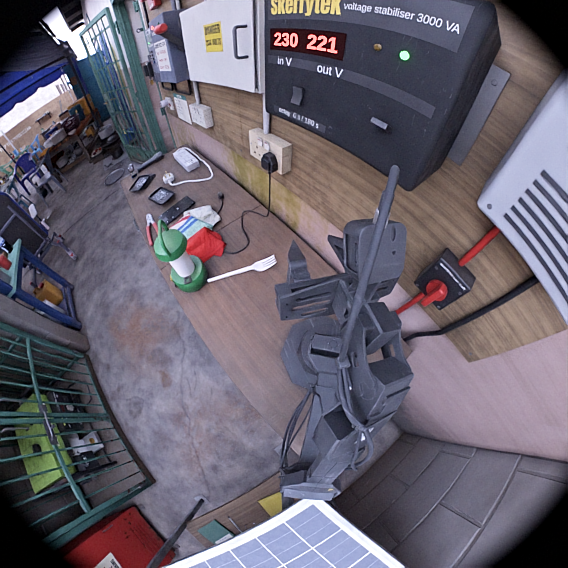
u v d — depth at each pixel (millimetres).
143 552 459
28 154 2051
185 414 1175
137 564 368
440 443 738
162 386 1245
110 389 1183
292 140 485
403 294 529
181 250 497
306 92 225
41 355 884
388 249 158
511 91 97
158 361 1320
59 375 1059
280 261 702
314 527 320
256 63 288
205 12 217
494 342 317
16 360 655
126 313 1459
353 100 189
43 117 2671
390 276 168
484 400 410
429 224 341
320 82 199
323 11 112
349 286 199
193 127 908
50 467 457
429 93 121
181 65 450
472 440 524
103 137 2370
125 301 1503
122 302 1498
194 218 717
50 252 1720
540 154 84
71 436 771
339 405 199
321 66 178
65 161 2274
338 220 553
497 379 347
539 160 88
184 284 596
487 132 159
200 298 639
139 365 1293
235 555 268
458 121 154
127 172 2301
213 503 888
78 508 549
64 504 490
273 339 592
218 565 241
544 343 206
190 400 1221
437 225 328
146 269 1637
